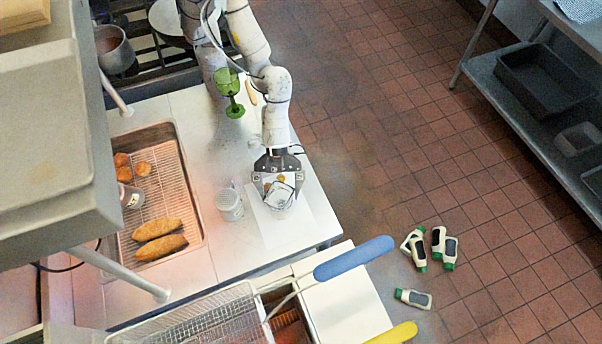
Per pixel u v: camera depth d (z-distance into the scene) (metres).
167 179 1.257
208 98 1.325
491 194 2.141
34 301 0.847
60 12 0.711
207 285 0.982
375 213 2.069
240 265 1.011
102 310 0.946
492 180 2.190
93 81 0.688
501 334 1.750
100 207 0.513
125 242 1.139
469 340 1.734
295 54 2.732
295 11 2.994
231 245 1.040
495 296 1.841
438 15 2.990
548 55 2.256
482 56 2.387
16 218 0.488
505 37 2.732
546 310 1.809
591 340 1.741
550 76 2.287
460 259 1.937
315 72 2.638
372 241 0.719
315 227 1.071
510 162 2.258
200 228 1.165
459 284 1.869
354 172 2.207
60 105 0.589
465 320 1.780
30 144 0.549
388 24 2.924
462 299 1.831
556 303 1.827
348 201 2.106
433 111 2.462
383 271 1.899
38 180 0.517
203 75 1.261
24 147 0.546
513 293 1.849
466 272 1.902
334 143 2.316
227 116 1.283
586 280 1.888
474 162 2.254
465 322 1.776
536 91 2.228
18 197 0.503
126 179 1.209
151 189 1.236
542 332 1.756
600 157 1.987
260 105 1.311
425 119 2.425
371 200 2.111
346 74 2.631
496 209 2.091
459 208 2.091
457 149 2.303
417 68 2.671
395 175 2.200
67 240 0.538
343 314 0.948
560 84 2.244
